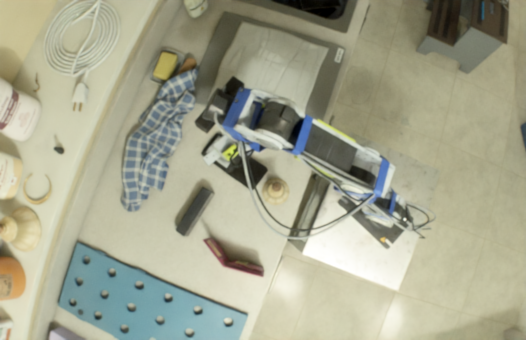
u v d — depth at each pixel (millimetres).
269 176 1104
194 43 1175
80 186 996
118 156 1112
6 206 577
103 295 1041
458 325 1884
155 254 1064
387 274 1046
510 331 1809
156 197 1092
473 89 2118
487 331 1873
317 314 1902
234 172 1093
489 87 2122
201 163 1110
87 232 1072
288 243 1964
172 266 1059
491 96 2112
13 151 594
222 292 1048
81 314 1000
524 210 1994
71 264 1031
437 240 1967
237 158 1100
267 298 1915
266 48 1158
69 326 1021
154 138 1088
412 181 1092
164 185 1098
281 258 1194
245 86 1136
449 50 1987
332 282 1930
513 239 1965
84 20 637
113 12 639
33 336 917
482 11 1683
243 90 629
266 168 1069
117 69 624
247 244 1071
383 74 2125
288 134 601
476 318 1889
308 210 1775
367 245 1060
